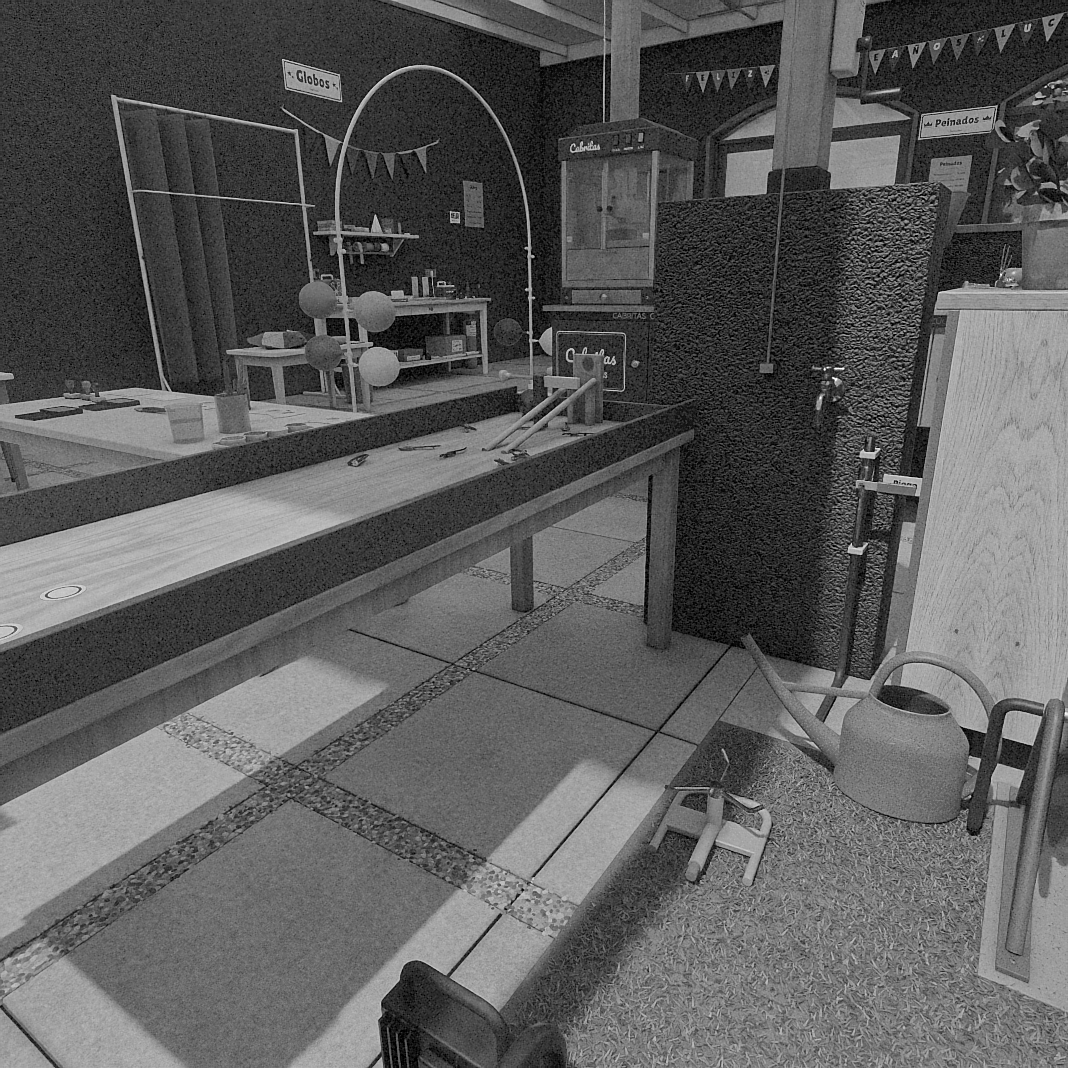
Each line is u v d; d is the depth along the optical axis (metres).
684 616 2.028
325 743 1.588
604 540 2.784
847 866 1.236
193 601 0.749
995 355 1.257
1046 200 1.225
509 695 1.758
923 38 6.659
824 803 1.376
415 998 0.757
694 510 1.925
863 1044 0.950
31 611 0.851
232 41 5.516
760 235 1.654
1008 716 1.402
